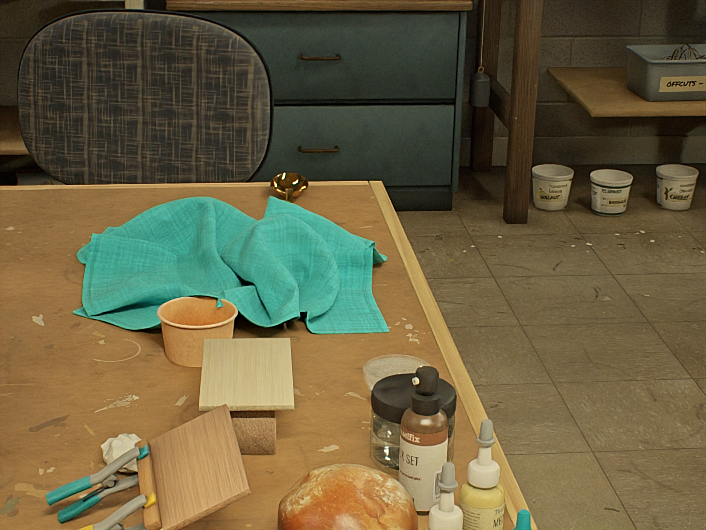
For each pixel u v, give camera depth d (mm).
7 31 4220
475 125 4415
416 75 3943
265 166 3986
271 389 1177
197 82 2188
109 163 2241
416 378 1066
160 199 1775
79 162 2247
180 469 1046
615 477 2705
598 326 3368
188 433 1088
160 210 1598
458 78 3960
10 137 3938
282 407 1152
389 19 3879
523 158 3958
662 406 2987
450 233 3939
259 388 1178
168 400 1266
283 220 1488
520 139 3937
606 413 2951
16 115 4147
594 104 4006
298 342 1387
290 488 1129
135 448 1070
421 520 1089
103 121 2227
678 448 2818
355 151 4000
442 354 1370
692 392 3052
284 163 3989
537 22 3826
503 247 3844
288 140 3967
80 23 2196
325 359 1353
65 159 2249
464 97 4451
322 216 1730
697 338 3316
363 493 1012
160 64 2189
